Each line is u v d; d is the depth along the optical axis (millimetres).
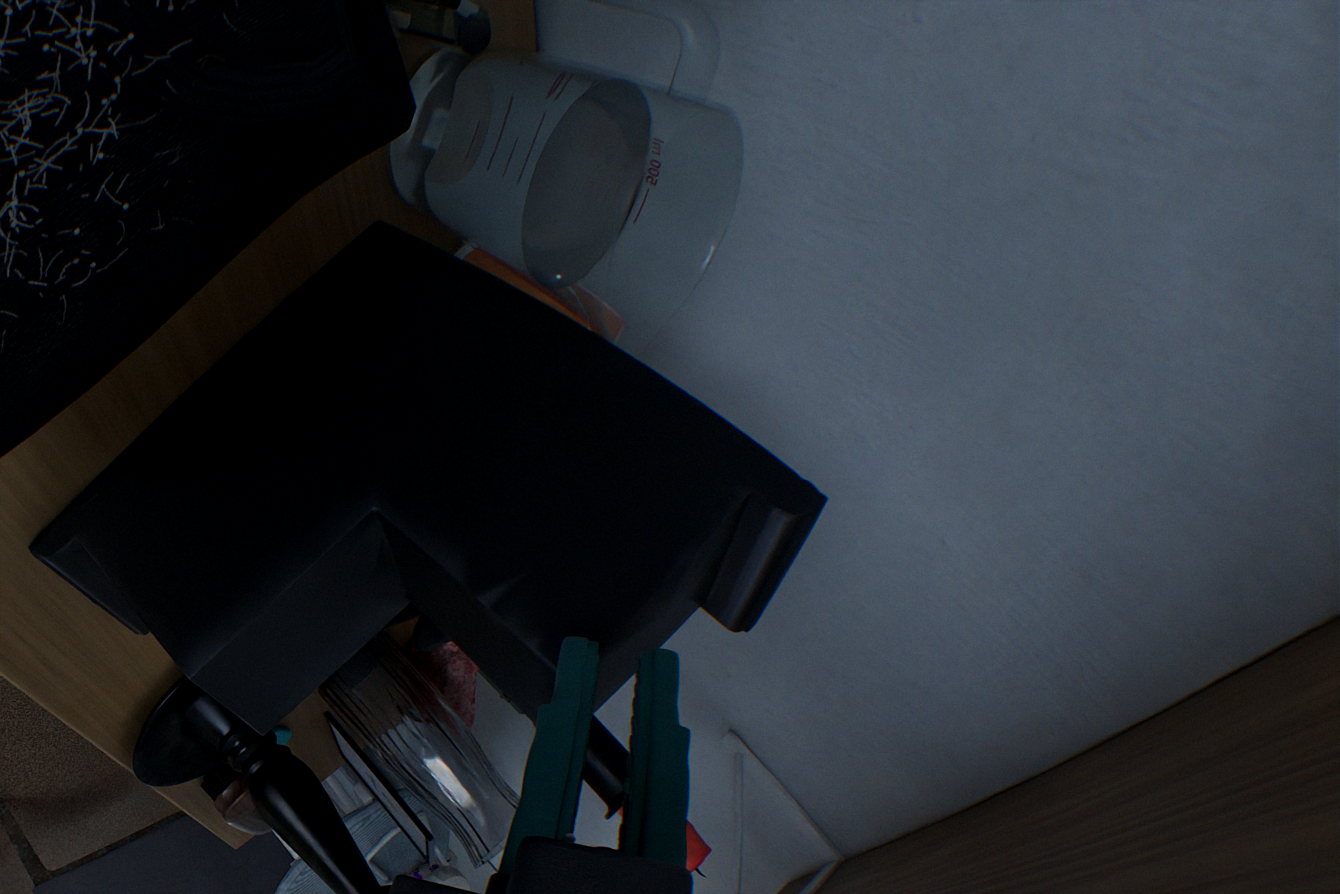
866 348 224
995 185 125
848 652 347
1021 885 187
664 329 338
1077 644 183
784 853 539
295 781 499
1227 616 106
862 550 296
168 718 535
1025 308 141
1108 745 177
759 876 604
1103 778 168
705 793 628
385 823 907
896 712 328
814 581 346
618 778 418
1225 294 69
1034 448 167
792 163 198
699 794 641
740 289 271
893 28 120
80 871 1973
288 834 497
